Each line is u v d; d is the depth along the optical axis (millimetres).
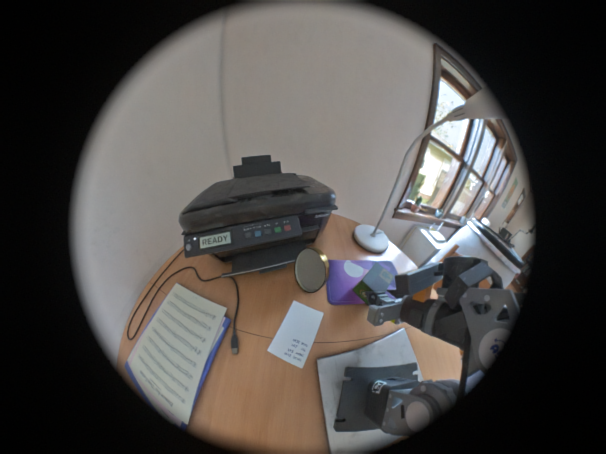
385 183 669
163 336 96
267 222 239
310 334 186
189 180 387
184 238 180
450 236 885
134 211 160
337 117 463
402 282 112
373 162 597
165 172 256
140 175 159
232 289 253
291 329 193
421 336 136
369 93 340
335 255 368
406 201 708
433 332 63
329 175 691
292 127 520
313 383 106
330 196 271
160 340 86
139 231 182
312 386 101
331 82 335
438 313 69
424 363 83
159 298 168
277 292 262
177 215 350
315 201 256
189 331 133
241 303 228
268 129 529
